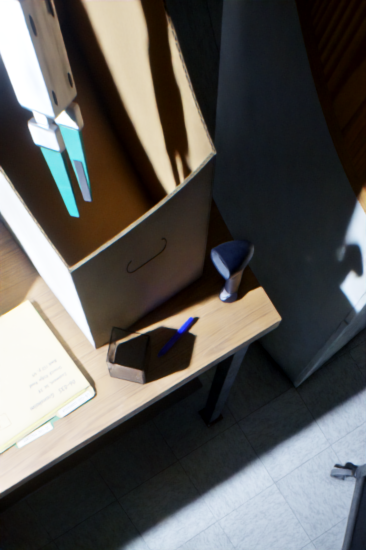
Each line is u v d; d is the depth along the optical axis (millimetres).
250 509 1751
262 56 1056
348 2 970
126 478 1684
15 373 879
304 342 1503
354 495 1632
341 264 1133
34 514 1638
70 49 905
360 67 975
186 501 1716
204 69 1721
